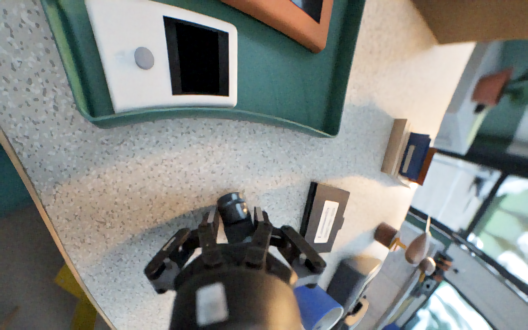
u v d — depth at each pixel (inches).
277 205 7.47
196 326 2.35
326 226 9.09
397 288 48.36
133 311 7.82
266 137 4.58
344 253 12.92
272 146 4.99
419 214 43.45
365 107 3.80
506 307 21.79
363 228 11.57
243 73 2.14
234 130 3.97
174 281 3.99
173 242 4.63
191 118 3.05
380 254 16.11
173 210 5.54
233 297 2.52
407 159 5.88
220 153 4.57
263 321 2.45
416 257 9.79
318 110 3.81
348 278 13.05
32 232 14.03
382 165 7.15
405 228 37.67
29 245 14.82
